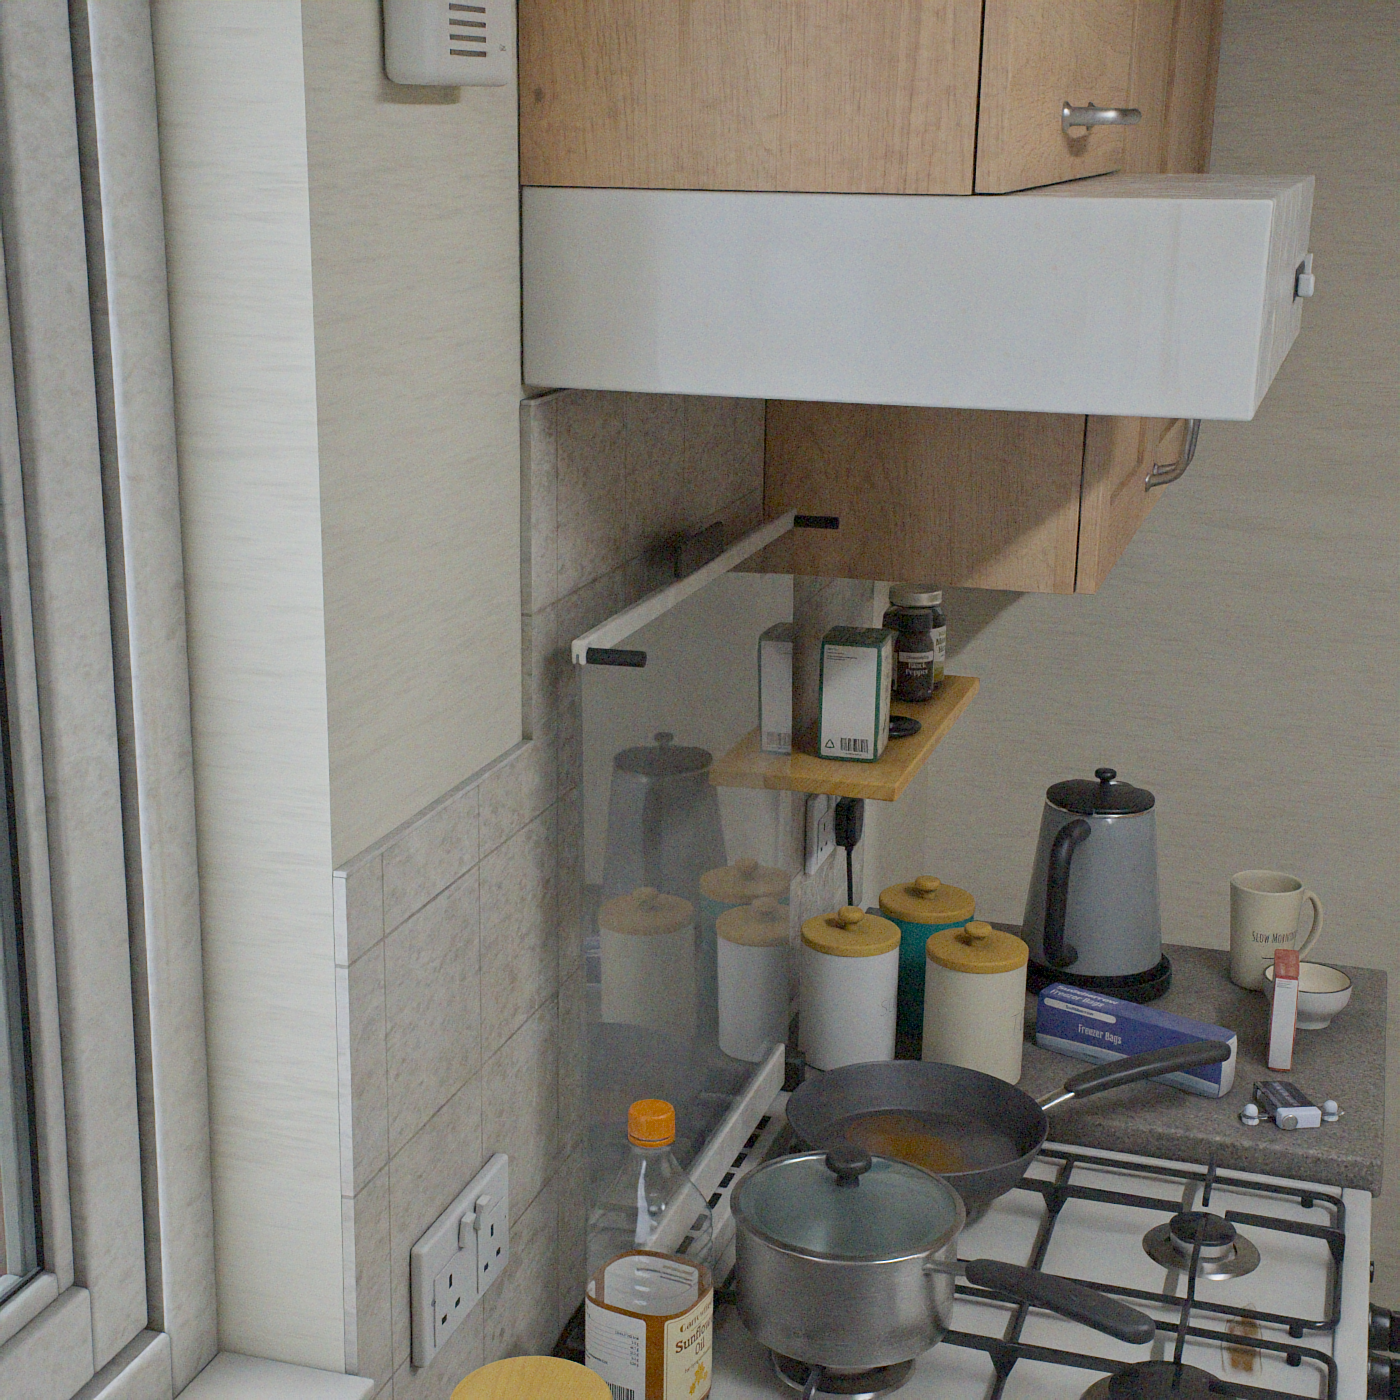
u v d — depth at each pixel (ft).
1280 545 9.457
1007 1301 6.112
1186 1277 6.327
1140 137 6.865
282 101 3.853
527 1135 5.344
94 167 3.789
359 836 4.327
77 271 3.791
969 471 6.733
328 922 4.255
